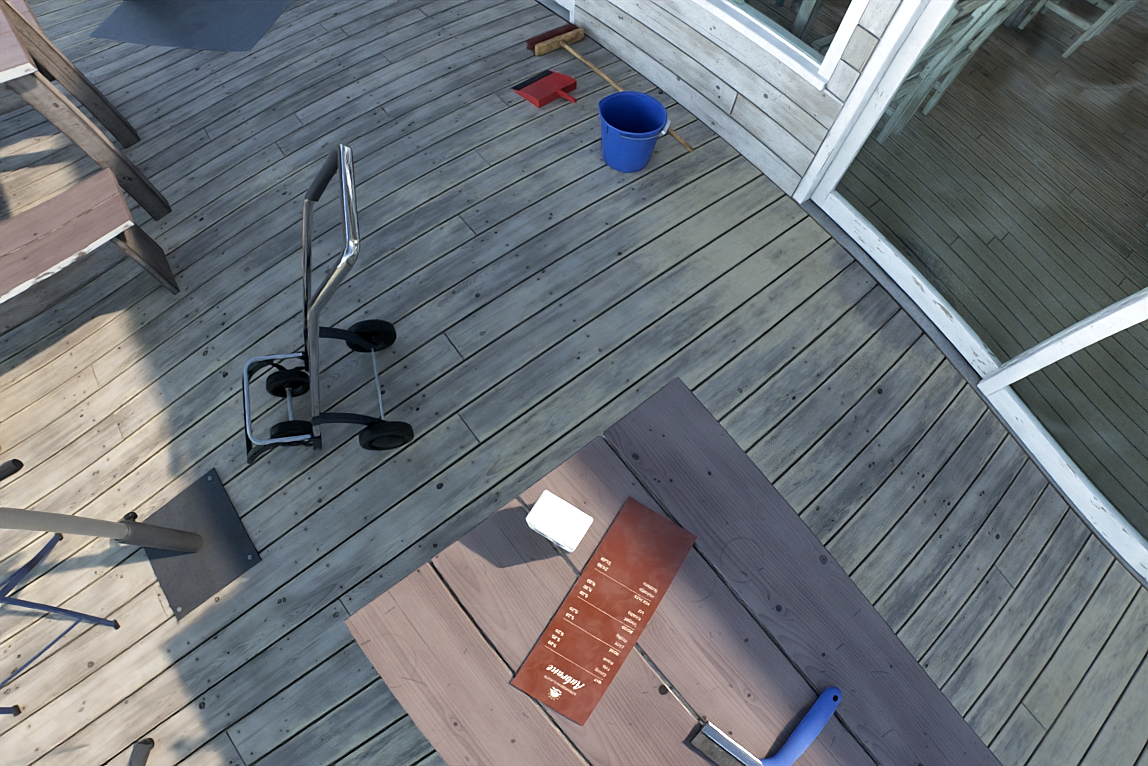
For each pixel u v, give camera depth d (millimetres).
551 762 604
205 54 2457
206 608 1514
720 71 2051
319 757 1385
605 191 2161
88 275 1673
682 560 700
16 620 1444
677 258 2061
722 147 2297
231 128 2247
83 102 1935
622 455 752
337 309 1915
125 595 1501
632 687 643
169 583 1523
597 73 2405
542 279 1996
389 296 1942
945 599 1644
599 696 634
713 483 743
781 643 669
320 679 1473
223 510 1625
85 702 1376
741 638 670
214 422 1737
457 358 1869
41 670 1399
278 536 1620
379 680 1488
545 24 2585
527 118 2299
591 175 2188
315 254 1996
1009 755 1456
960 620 1617
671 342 1932
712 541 715
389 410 1793
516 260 2020
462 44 2495
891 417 1879
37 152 2164
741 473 750
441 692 628
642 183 2187
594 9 2375
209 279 1946
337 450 1733
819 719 611
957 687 1534
